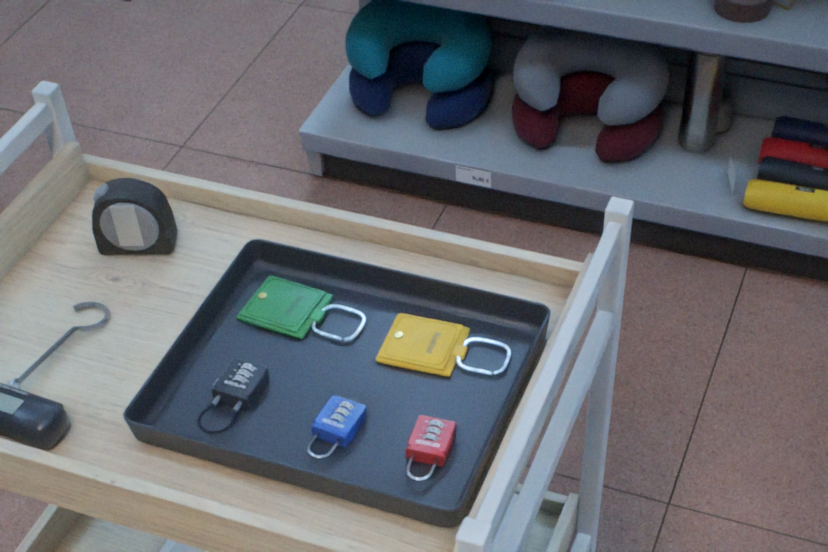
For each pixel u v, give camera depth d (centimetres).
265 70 280.5
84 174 123.1
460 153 236.5
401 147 238.4
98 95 276.3
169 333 109.7
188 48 287.5
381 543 94.1
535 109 231.3
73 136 122.0
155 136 265.6
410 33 239.3
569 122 241.8
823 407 209.2
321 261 111.9
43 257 117.0
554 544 128.8
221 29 292.3
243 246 112.4
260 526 89.8
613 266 107.1
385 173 247.8
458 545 82.2
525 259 111.3
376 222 115.2
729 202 224.4
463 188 243.4
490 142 238.5
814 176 220.7
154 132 266.6
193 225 119.3
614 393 212.8
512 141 238.4
